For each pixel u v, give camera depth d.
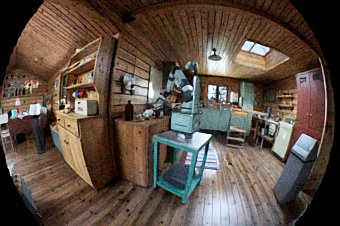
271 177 0.930
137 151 1.042
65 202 0.443
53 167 0.815
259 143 2.464
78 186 0.768
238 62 2.035
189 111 0.956
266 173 1.078
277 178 0.837
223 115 3.301
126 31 1.004
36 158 0.696
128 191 0.970
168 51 2.103
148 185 1.131
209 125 3.484
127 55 1.160
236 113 2.255
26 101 1.282
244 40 1.082
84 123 0.764
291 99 1.424
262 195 0.681
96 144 0.908
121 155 1.126
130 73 1.306
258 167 1.318
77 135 0.724
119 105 1.212
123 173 1.167
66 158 1.007
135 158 1.064
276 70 1.526
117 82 1.098
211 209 0.735
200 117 1.005
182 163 1.715
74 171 0.987
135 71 1.394
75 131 0.731
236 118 3.125
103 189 0.891
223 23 0.894
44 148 1.021
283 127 1.387
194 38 1.456
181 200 0.909
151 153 1.100
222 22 0.881
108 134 1.078
